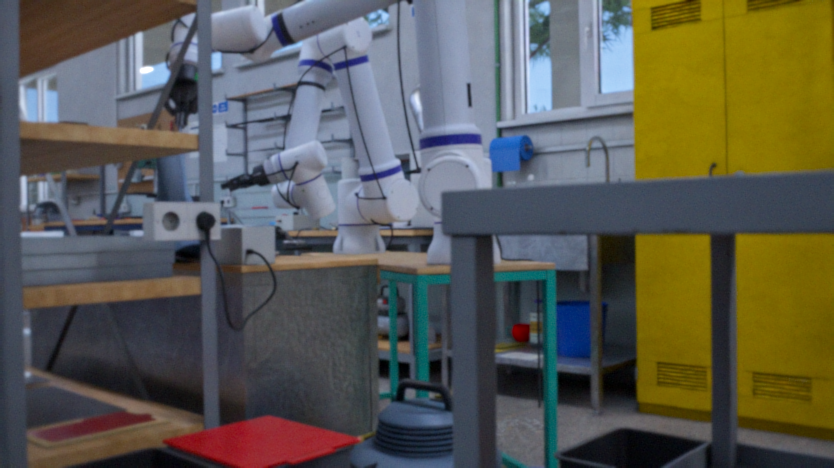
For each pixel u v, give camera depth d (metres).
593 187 0.535
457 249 0.624
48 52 2.011
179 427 1.587
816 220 0.439
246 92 5.999
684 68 3.176
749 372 3.018
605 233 0.531
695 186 0.487
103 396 1.889
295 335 1.807
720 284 1.007
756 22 2.976
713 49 3.092
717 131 3.089
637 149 3.324
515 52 4.399
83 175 7.447
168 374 1.920
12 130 1.344
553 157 4.156
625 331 3.889
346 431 1.920
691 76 3.156
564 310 3.603
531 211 0.570
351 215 2.979
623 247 3.562
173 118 6.682
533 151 4.222
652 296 3.289
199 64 1.620
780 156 2.927
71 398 1.850
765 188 0.458
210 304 1.636
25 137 1.364
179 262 1.936
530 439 2.979
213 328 1.640
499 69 4.376
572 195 0.547
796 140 2.887
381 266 2.186
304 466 1.368
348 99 2.789
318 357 1.857
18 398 1.347
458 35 1.918
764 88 2.962
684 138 3.182
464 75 1.924
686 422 3.174
